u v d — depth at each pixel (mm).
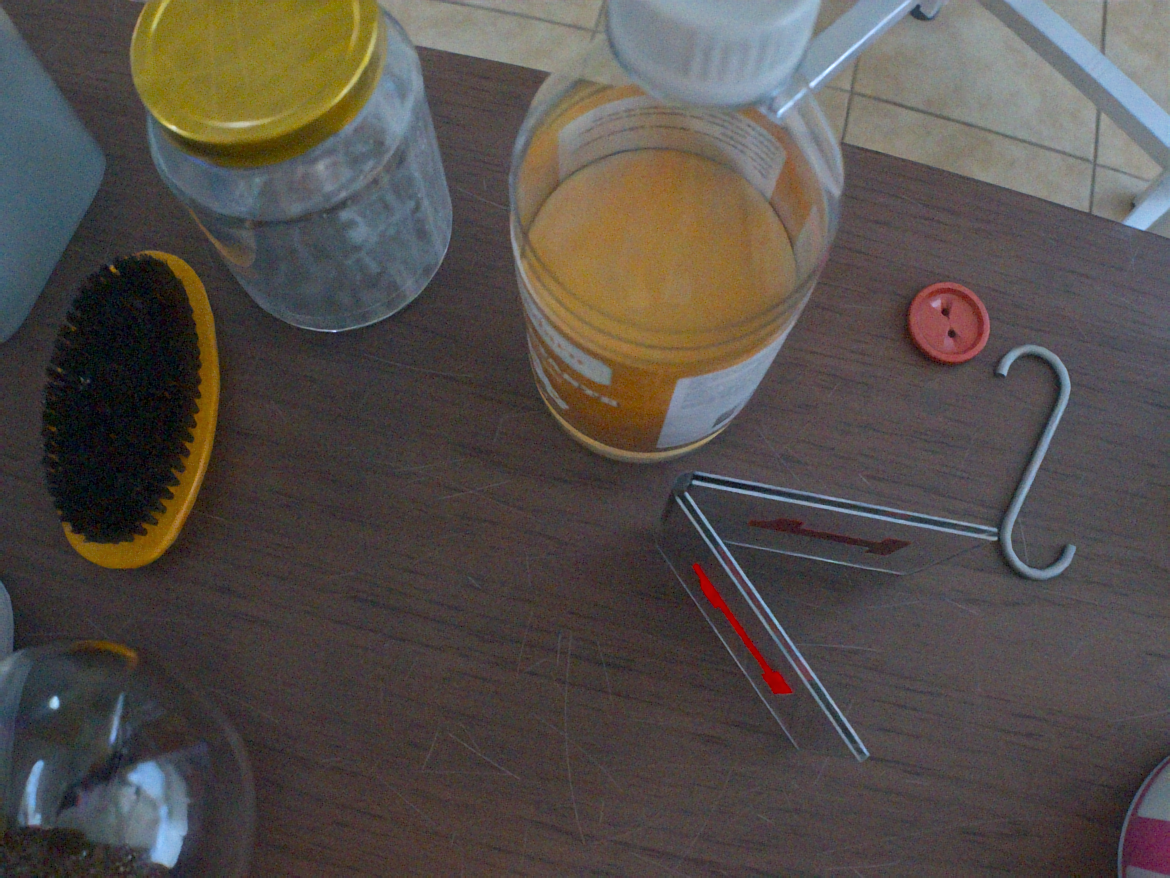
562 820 364
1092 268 408
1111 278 407
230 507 385
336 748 368
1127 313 404
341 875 359
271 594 379
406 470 388
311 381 394
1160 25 1318
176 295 383
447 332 399
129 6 427
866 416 394
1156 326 403
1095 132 1283
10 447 388
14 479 386
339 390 394
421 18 1297
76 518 351
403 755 368
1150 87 1297
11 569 379
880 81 1287
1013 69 1296
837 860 362
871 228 409
